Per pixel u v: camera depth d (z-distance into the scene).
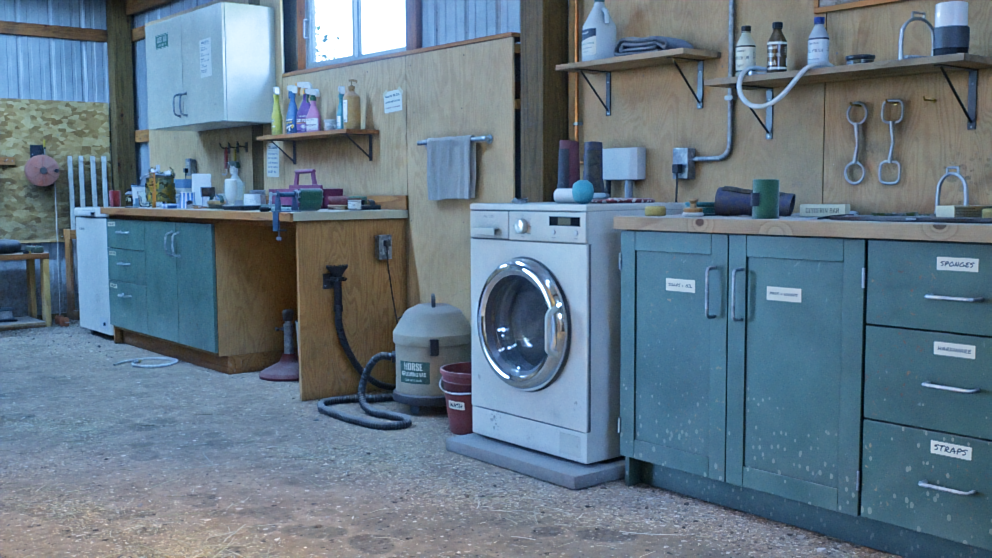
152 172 5.893
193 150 6.863
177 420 4.359
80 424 4.287
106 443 3.967
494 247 3.682
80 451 3.847
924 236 2.485
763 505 3.024
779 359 2.853
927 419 2.529
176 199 6.337
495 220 3.662
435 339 4.345
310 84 5.472
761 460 2.920
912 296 2.540
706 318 3.040
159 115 6.452
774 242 2.835
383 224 4.944
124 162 7.970
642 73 3.968
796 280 2.795
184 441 3.992
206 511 3.117
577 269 3.365
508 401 3.676
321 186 5.297
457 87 4.654
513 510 3.112
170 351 6.002
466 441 3.773
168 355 6.028
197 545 2.819
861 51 3.262
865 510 2.675
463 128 4.639
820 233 2.703
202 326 5.467
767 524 2.972
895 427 2.596
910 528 2.581
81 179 7.848
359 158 5.312
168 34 6.271
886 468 2.622
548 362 3.431
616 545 2.805
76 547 2.806
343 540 2.857
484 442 3.757
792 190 3.489
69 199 7.847
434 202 4.840
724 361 2.991
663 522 2.996
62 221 7.826
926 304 2.513
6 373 5.505
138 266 6.113
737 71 3.415
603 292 3.387
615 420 3.462
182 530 2.944
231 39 5.750
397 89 5.014
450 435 4.069
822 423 2.761
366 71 5.213
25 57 7.638
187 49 6.074
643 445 3.256
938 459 2.514
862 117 3.274
